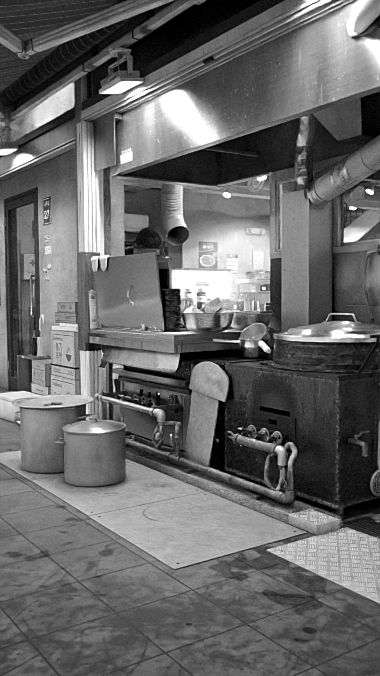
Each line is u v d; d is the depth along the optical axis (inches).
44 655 76.27
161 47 159.92
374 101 147.08
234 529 116.57
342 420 120.49
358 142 158.20
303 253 163.67
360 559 103.01
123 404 169.05
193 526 118.23
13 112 226.75
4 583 95.59
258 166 193.01
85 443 142.49
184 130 156.72
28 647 78.04
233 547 108.20
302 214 163.43
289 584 94.63
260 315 164.94
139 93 167.19
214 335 160.88
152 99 167.97
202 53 142.82
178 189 220.15
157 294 162.82
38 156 222.22
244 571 99.21
